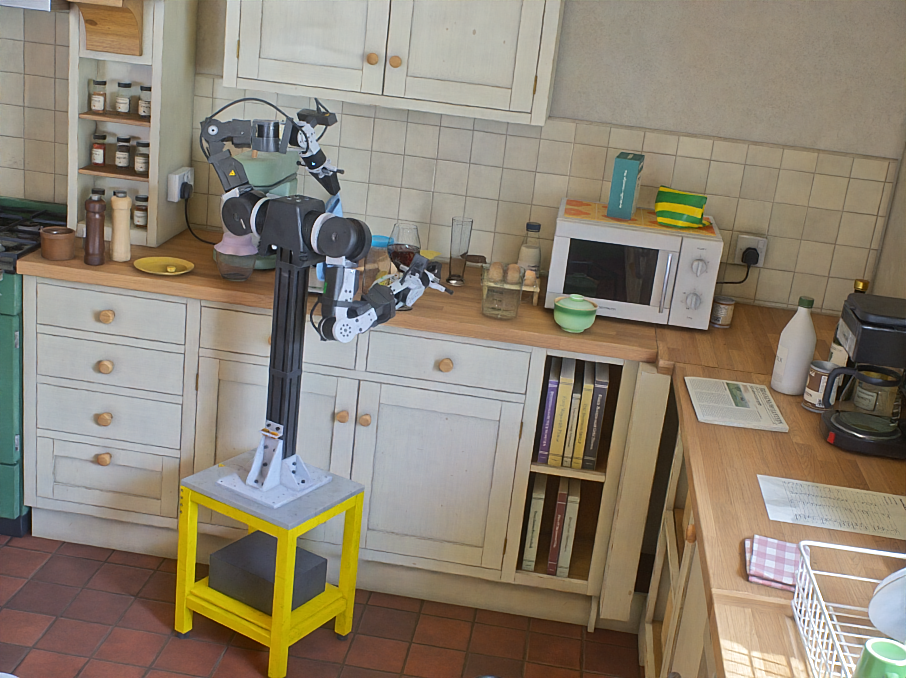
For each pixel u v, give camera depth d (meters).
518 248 3.775
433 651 3.341
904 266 3.359
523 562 3.492
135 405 3.476
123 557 3.648
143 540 3.665
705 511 2.255
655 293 3.345
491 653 3.362
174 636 3.277
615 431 3.307
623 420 3.295
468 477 3.415
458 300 3.429
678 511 3.181
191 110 3.764
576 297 3.266
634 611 3.519
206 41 3.718
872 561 2.130
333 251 2.856
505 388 3.312
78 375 3.471
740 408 2.787
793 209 3.628
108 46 3.433
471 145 3.698
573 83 3.611
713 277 3.310
